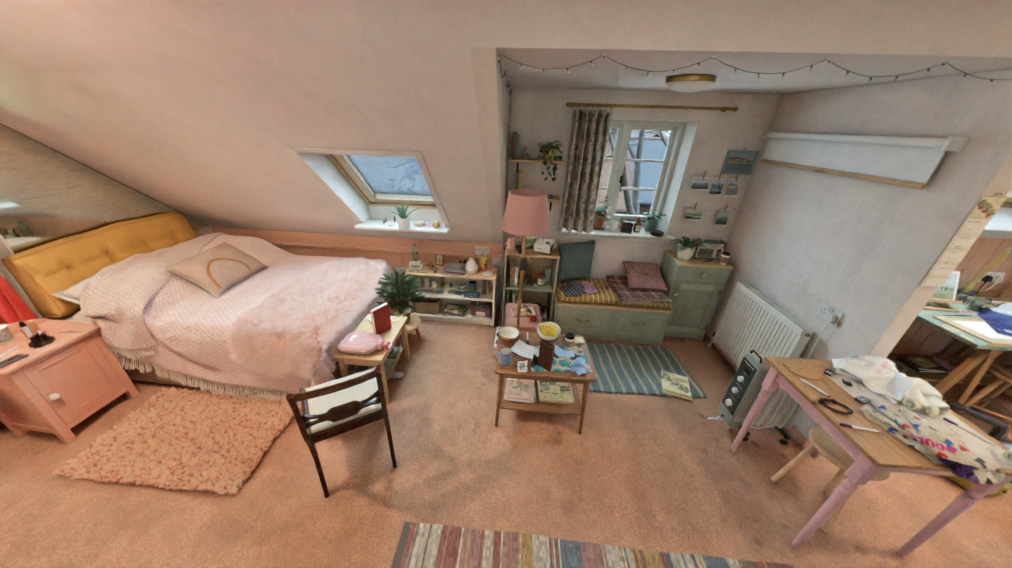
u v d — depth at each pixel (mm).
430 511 1718
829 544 1626
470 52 1289
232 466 1870
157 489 1776
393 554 1543
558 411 2127
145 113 1789
